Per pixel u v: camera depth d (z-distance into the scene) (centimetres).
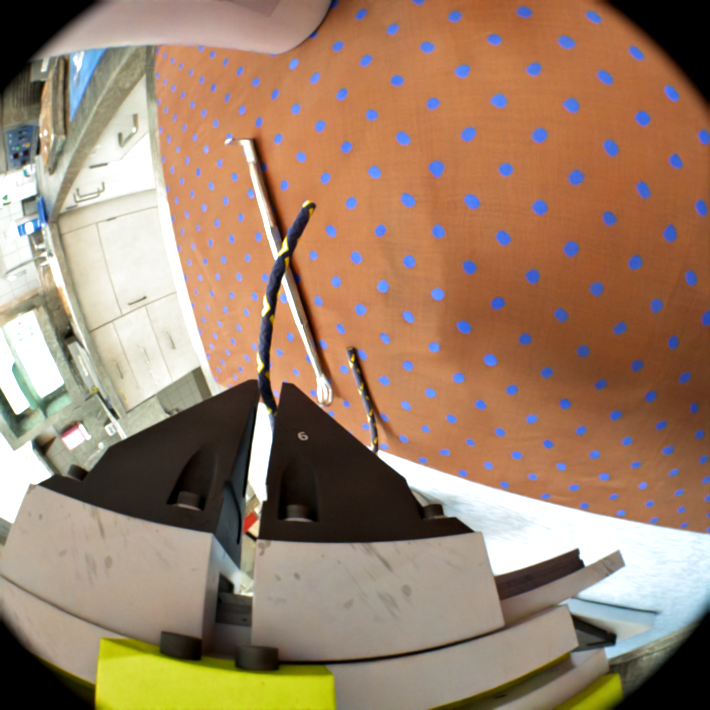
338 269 14.2
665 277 6.5
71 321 119.4
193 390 231.9
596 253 7.8
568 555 5.9
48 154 34.0
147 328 135.6
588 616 13.6
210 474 5.8
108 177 65.2
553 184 7.6
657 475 9.0
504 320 11.0
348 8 7.1
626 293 7.7
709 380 6.3
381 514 5.4
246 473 8.2
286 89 10.6
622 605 12.8
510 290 10.3
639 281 7.2
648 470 9.2
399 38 7.3
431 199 10.3
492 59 6.3
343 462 6.8
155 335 140.9
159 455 5.6
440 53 7.0
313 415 8.6
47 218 73.2
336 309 15.4
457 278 11.3
